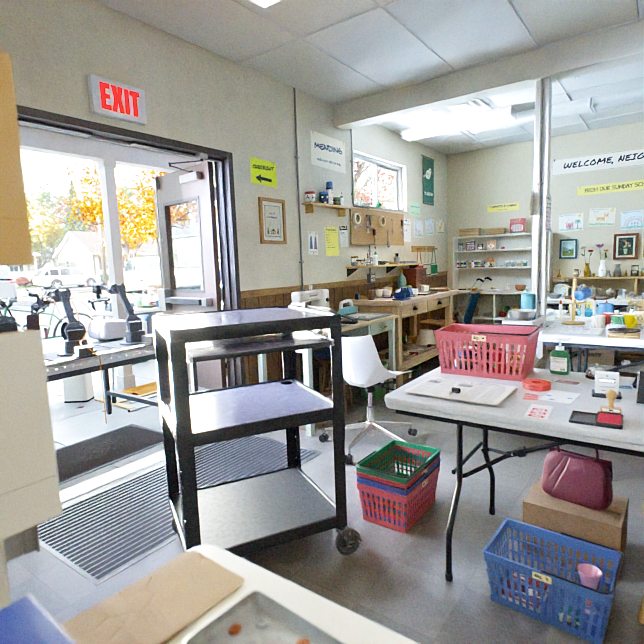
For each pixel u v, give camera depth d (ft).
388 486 7.121
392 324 14.457
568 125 17.867
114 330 11.543
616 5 9.290
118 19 8.887
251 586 2.551
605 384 5.643
